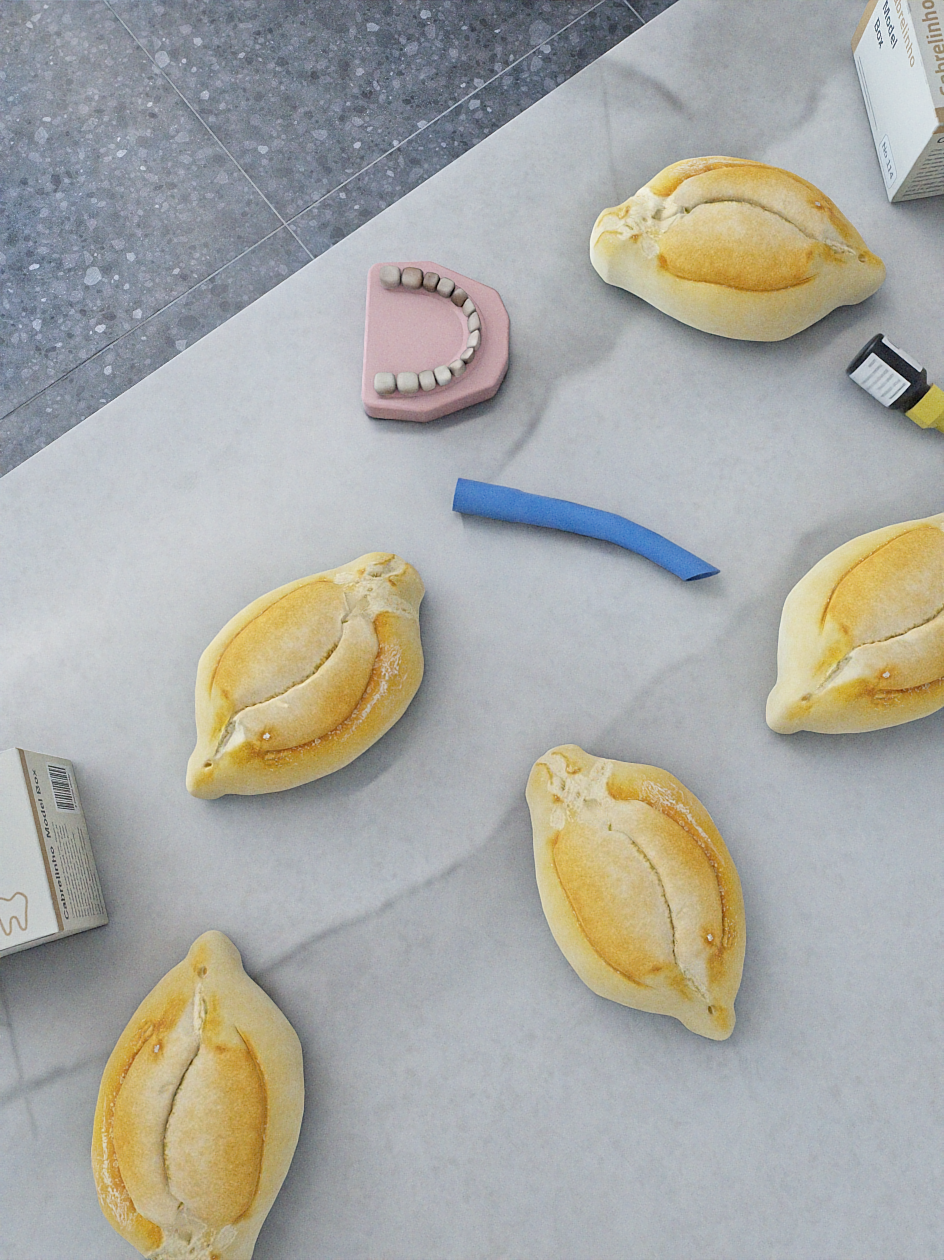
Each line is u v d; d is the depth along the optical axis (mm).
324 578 493
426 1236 474
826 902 499
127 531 531
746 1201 476
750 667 518
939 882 500
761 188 510
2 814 447
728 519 531
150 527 532
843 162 566
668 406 542
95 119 1638
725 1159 479
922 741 512
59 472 537
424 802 507
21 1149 481
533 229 560
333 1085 485
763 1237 473
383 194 1615
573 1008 491
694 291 517
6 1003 492
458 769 510
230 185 1618
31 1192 478
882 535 495
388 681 480
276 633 474
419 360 529
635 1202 476
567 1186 477
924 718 514
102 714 515
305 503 534
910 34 513
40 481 536
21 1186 478
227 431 540
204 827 505
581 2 1671
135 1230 439
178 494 535
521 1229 474
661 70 576
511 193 563
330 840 504
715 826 479
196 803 507
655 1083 485
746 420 541
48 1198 477
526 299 553
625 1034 488
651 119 571
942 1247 473
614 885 453
